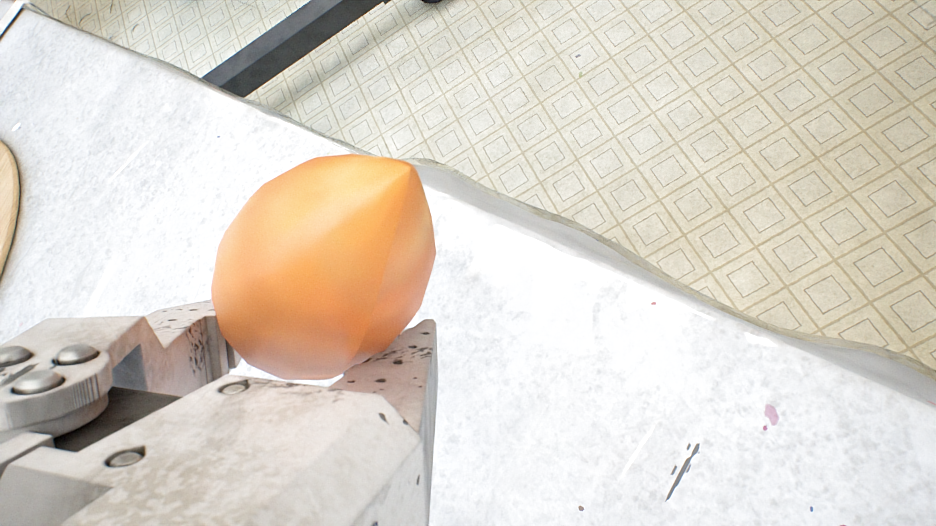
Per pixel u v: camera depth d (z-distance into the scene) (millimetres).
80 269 462
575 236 359
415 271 112
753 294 1007
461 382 329
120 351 116
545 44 1322
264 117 451
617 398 299
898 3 1090
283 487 78
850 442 261
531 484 299
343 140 1427
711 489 273
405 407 112
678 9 1239
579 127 1224
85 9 1993
